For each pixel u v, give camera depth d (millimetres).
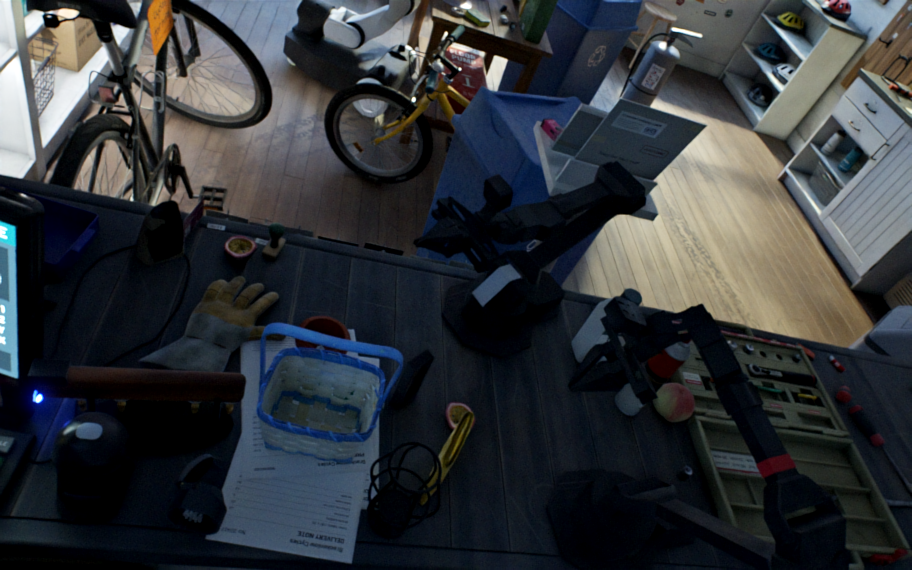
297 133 3080
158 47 2045
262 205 2653
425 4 3661
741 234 3931
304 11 3330
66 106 2513
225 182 2671
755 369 1514
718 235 3822
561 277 2502
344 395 1072
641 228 3572
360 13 4231
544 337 1399
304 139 3066
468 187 2268
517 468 1141
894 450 1549
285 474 985
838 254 4129
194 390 902
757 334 1688
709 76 5830
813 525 753
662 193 3945
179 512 887
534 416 1236
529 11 2961
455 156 2335
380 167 3121
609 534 1025
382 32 3324
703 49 5686
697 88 5493
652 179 1442
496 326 1302
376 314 1276
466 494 1070
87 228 1121
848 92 4213
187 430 966
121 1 1532
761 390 1518
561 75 3695
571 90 3851
